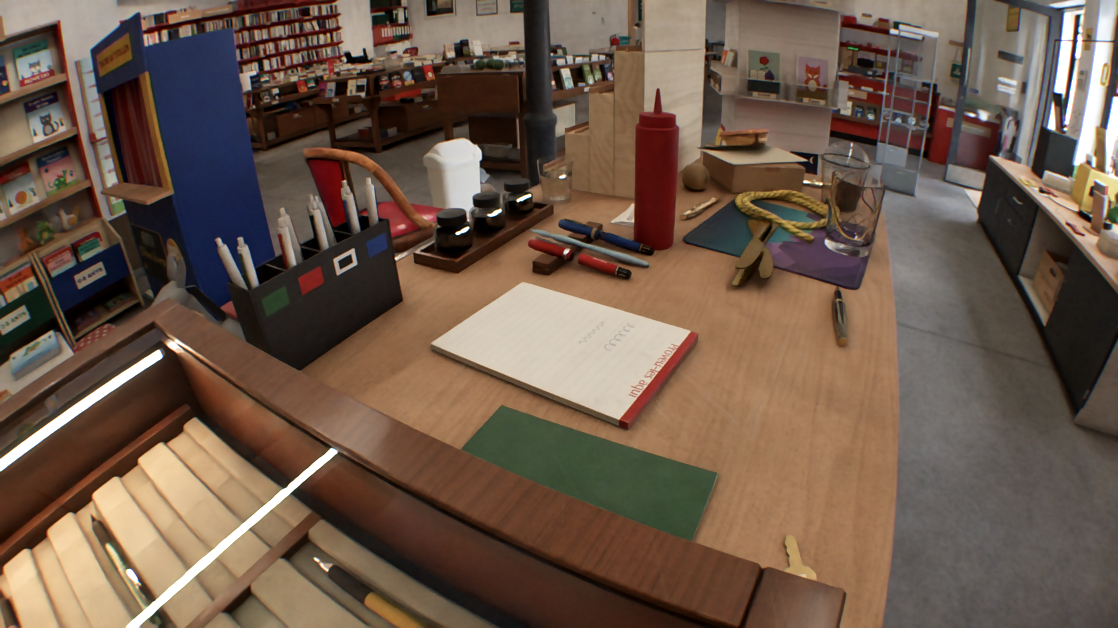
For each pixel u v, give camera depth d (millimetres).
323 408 252
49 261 2118
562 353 485
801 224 751
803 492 342
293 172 5066
